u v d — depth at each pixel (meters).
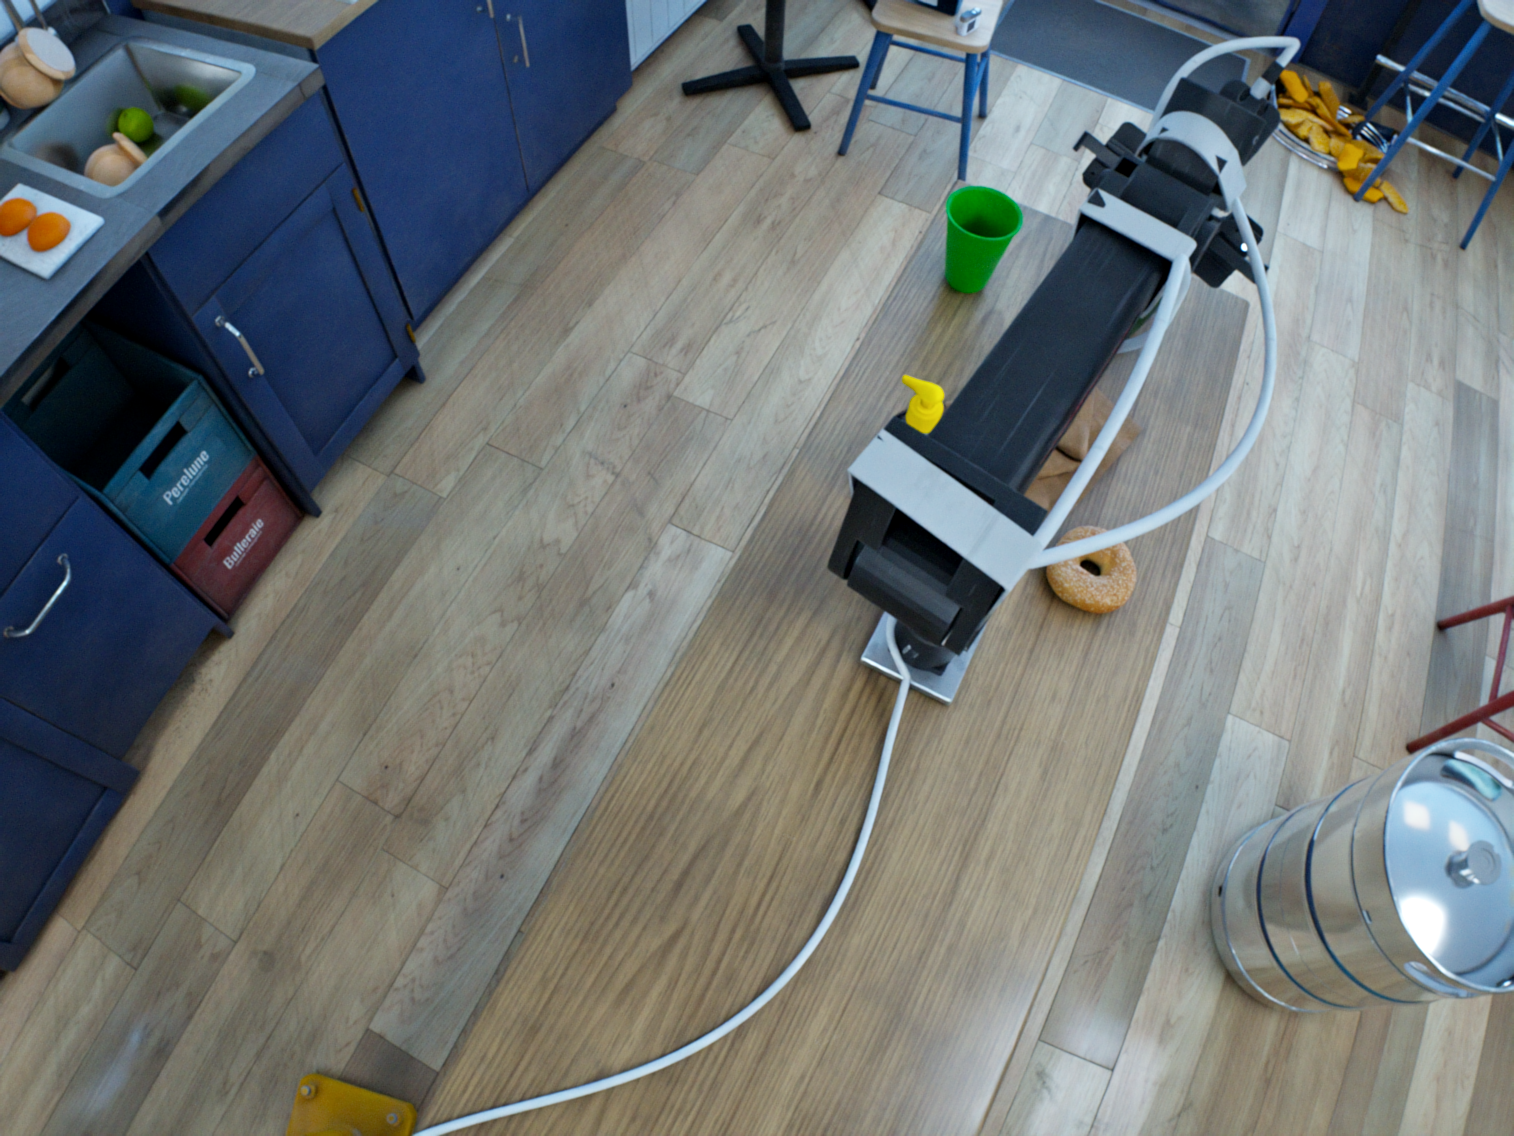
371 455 2.159
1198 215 0.495
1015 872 0.773
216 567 1.848
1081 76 2.936
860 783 0.804
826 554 0.901
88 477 1.785
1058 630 0.875
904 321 1.034
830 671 0.849
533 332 2.336
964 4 2.350
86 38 1.502
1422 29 2.759
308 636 1.949
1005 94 2.863
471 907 1.718
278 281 1.627
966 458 0.444
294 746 1.839
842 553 0.500
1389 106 3.037
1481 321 2.548
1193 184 0.537
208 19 1.540
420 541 2.062
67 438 1.747
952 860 0.776
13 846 1.479
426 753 1.850
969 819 0.793
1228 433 2.286
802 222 2.542
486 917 1.712
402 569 2.030
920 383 0.791
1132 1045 1.639
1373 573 2.121
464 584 2.021
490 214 2.302
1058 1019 1.662
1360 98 2.998
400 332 2.049
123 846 1.718
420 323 2.334
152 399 1.867
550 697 1.915
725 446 2.201
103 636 1.540
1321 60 3.055
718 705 0.831
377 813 1.789
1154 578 0.903
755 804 0.793
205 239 1.412
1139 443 0.975
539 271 2.430
